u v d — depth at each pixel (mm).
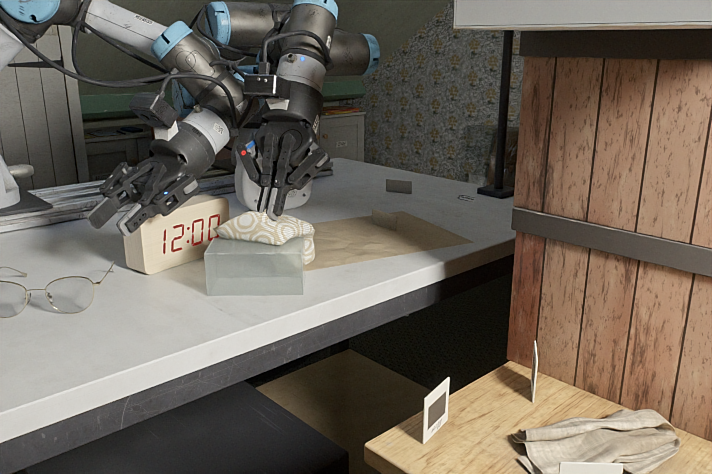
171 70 867
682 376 628
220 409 1244
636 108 606
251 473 1060
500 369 757
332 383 1612
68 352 627
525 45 675
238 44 1089
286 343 734
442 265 886
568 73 649
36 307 733
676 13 440
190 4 2806
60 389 561
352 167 1546
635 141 613
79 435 586
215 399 1279
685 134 579
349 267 864
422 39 3998
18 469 555
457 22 570
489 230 1034
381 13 3594
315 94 818
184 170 812
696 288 601
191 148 826
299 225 806
